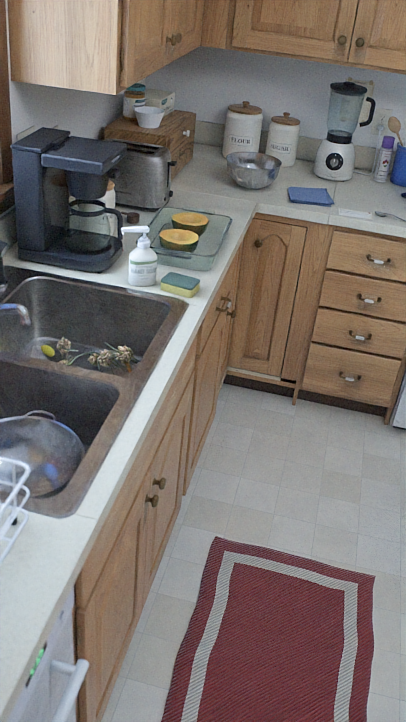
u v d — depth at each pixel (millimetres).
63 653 1224
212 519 2433
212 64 2938
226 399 3037
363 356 2787
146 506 1676
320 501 2554
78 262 1928
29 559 1094
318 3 2432
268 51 2575
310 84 2887
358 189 2772
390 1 2374
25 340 1926
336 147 2760
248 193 2613
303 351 2865
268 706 1858
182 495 2333
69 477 1461
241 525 2420
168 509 2043
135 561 1726
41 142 1827
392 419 2913
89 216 1905
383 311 2664
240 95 2979
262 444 2801
